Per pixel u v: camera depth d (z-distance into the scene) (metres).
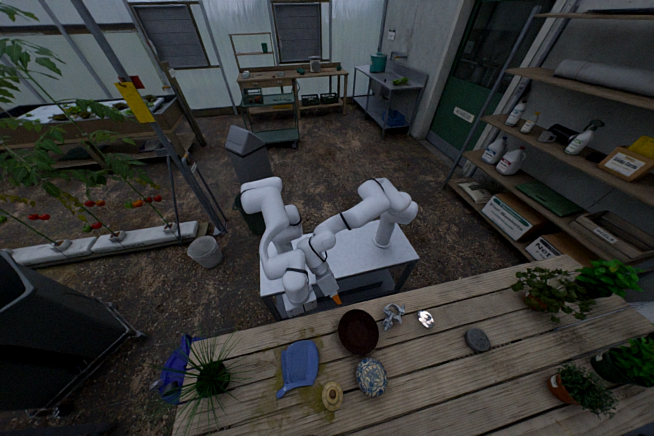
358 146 3.734
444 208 2.556
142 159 3.509
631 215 1.530
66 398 1.341
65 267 2.034
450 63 3.012
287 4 3.806
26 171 1.315
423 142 3.809
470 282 1.061
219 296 1.807
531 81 1.951
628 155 1.301
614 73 1.325
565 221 1.639
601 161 1.419
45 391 1.159
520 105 1.850
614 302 0.980
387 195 0.838
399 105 4.278
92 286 1.889
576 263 1.131
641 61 1.383
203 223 2.378
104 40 1.123
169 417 1.272
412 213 0.986
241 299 1.785
